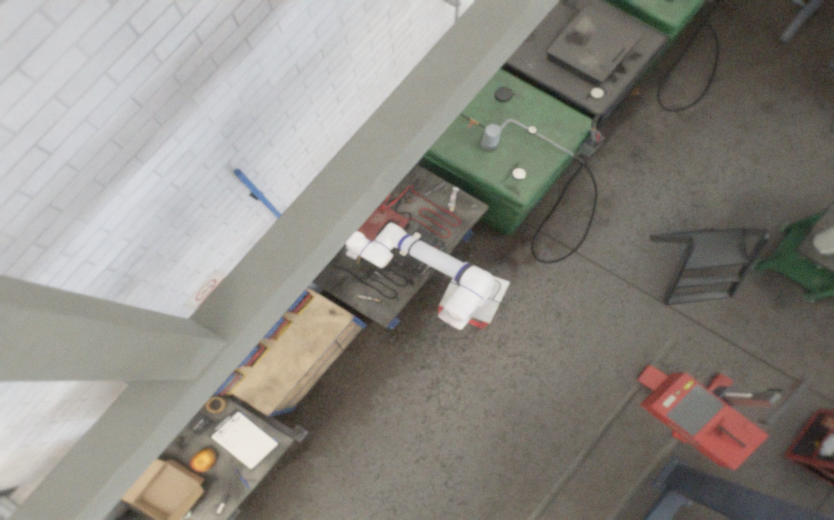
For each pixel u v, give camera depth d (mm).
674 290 5499
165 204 2426
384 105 1936
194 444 4576
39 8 1414
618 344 5435
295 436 5020
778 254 5334
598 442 5312
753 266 5516
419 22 3235
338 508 5261
